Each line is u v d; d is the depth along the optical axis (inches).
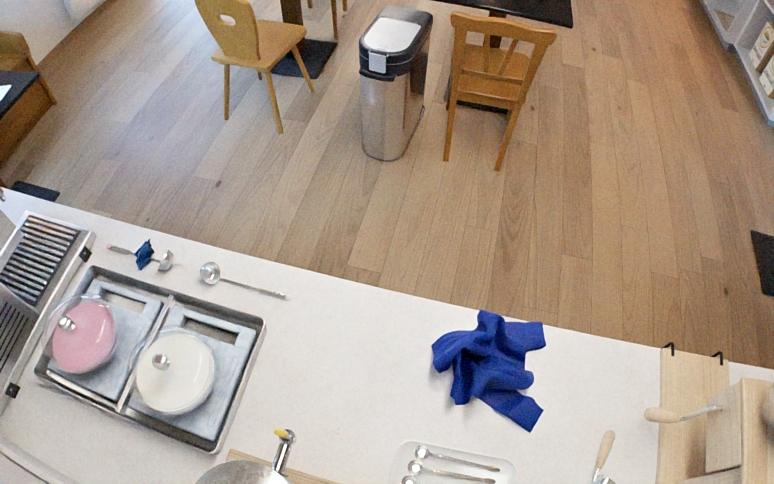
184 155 96.77
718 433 26.09
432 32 123.46
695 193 92.83
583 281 80.51
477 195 91.11
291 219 87.47
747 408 24.10
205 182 92.48
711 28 137.95
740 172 97.23
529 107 106.37
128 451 31.74
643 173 95.61
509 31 67.08
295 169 94.41
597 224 87.60
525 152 97.97
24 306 33.88
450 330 38.16
